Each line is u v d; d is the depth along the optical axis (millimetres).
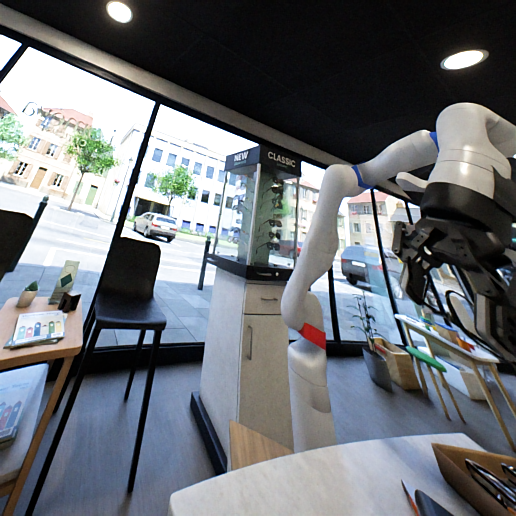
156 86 2619
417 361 2406
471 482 418
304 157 3464
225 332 1434
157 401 1406
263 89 2544
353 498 356
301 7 1598
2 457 924
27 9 2079
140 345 1456
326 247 574
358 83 2151
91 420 1254
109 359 1562
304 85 2349
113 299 1463
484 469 447
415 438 499
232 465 538
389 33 1601
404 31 1557
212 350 1467
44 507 984
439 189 323
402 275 302
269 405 1267
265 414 1244
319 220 599
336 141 3320
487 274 254
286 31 1813
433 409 2198
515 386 3512
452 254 281
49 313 1198
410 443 482
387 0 1392
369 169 570
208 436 1252
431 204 317
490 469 481
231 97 2801
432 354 2735
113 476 1082
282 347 1414
